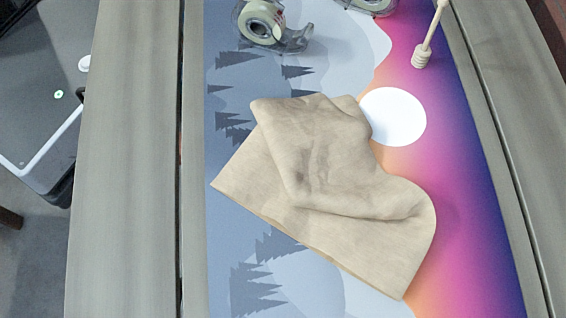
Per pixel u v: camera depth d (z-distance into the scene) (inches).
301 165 17.76
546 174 19.07
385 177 18.62
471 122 20.14
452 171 19.10
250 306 16.81
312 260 17.54
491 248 17.62
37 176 34.85
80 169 19.37
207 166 19.30
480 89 21.01
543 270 17.25
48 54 38.60
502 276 17.12
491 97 20.82
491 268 17.27
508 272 17.18
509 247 17.62
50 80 37.33
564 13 26.06
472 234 17.89
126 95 21.00
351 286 17.09
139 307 16.85
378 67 21.46
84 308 16.80
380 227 17.75
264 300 16.90
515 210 18.37
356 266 16.83
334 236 17.53
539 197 18.60
